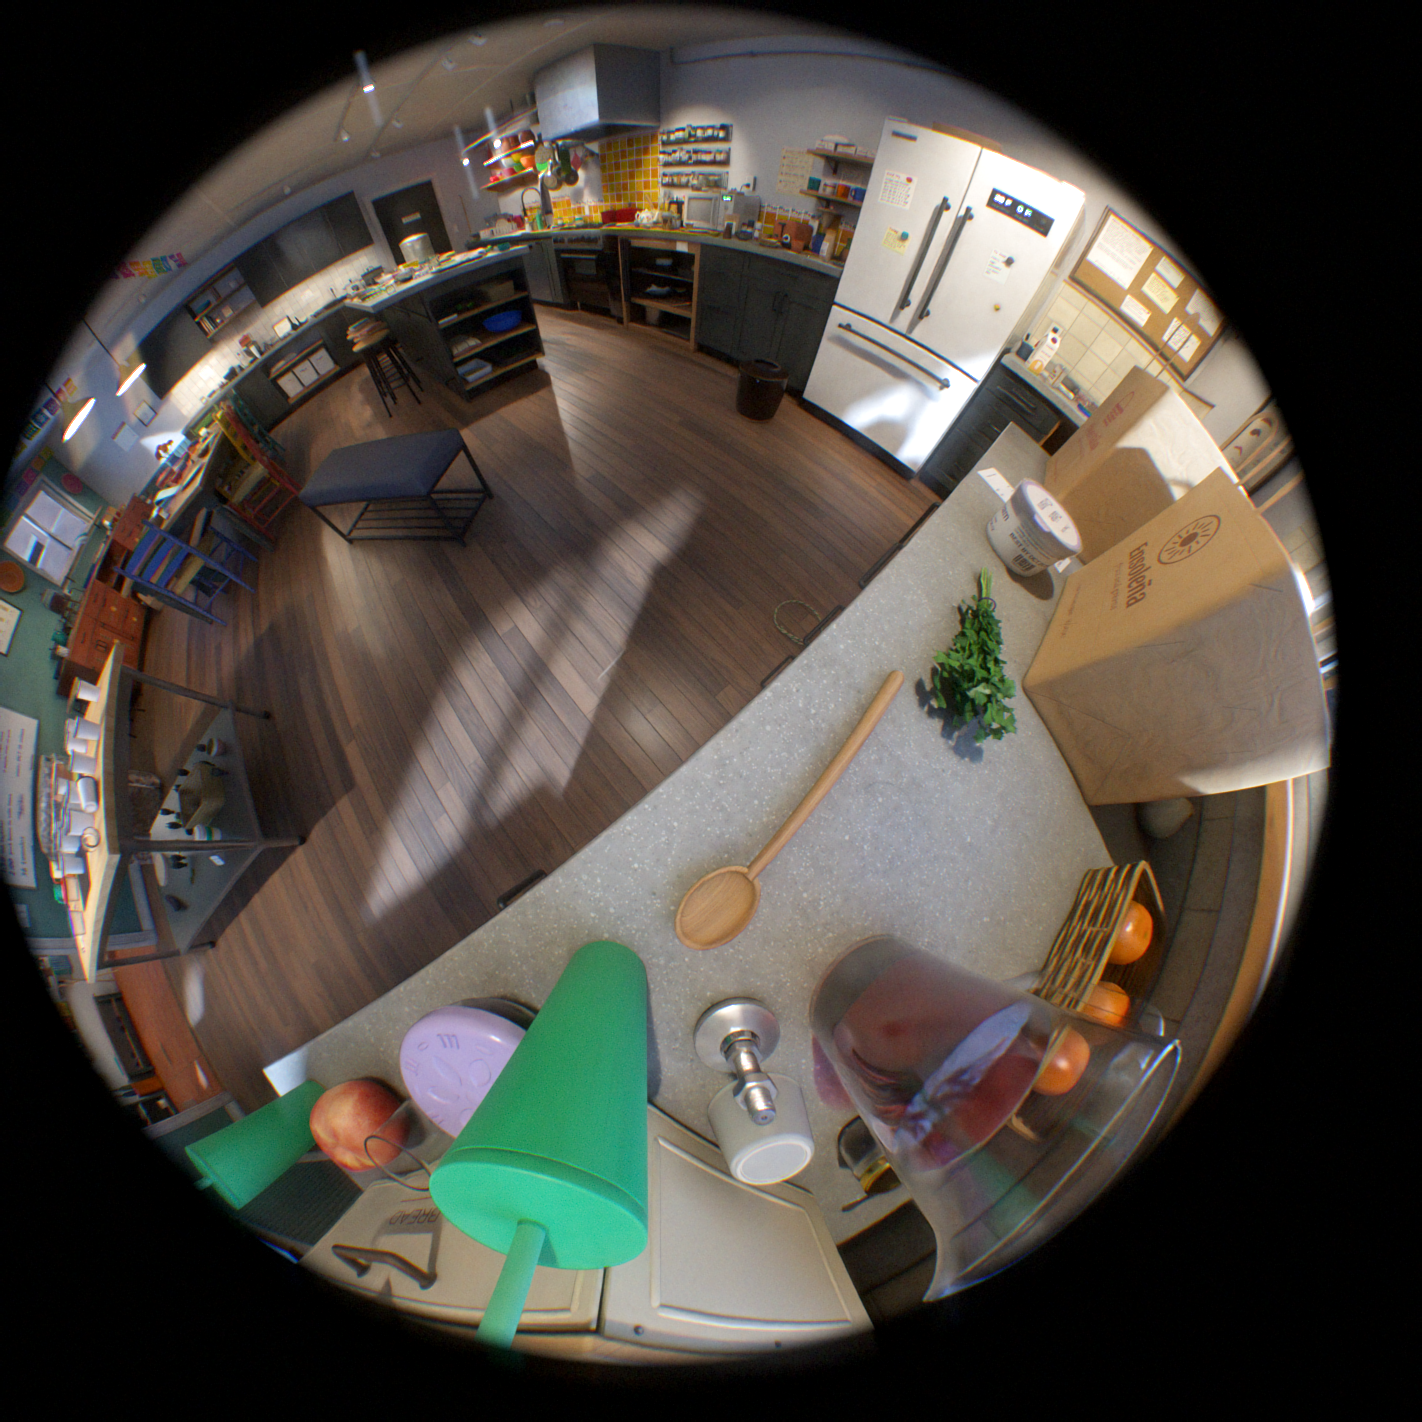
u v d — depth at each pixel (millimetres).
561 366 2028
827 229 871
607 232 1461
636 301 1962
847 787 229
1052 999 123
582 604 1322
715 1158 119
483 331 1732
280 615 1366
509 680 1226
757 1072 126
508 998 182
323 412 2225
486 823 1064
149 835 681
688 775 234
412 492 1073
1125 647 136
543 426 1736
